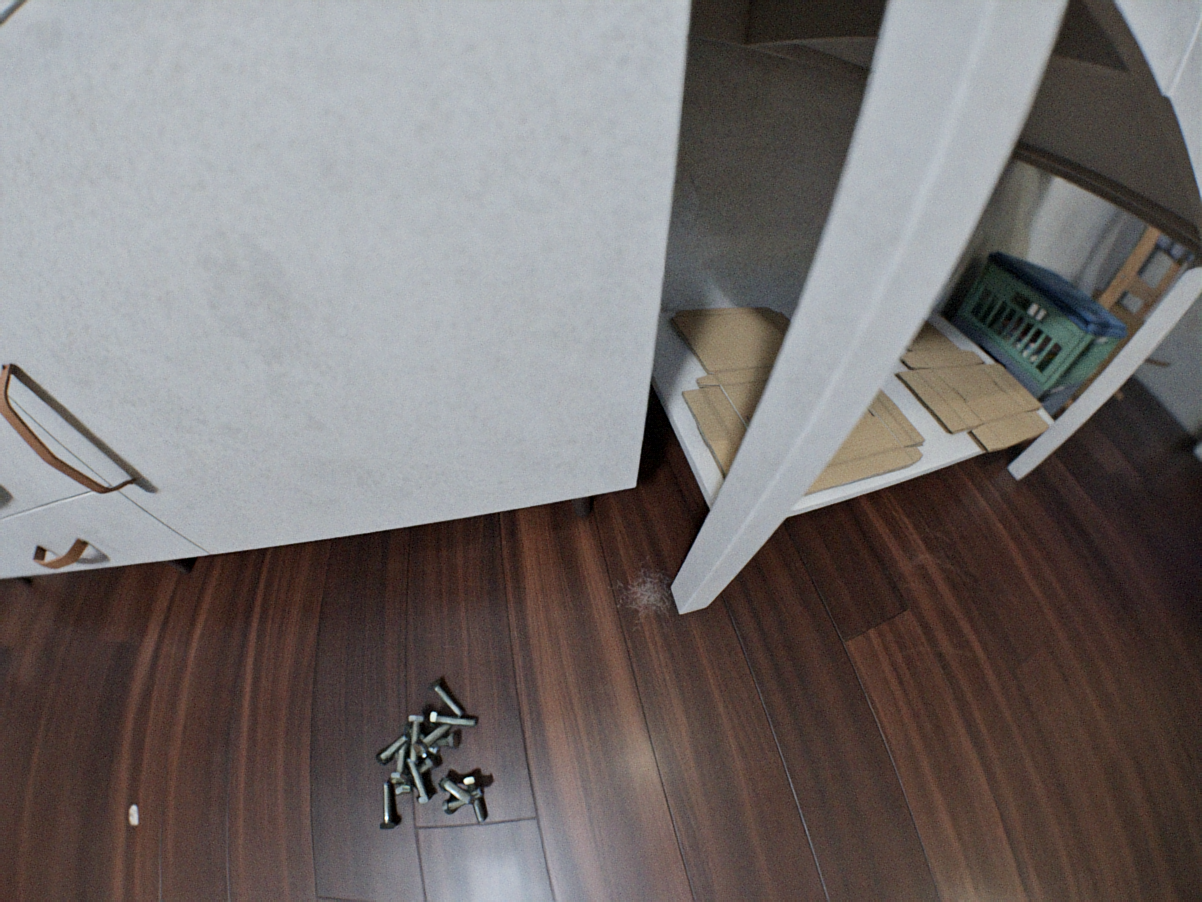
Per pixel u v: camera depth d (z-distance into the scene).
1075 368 0.575
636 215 0.193
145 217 0.101
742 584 0.522
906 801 0.300
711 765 0.365
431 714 0.377
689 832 0.314
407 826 0.302
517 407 0.292
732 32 0.324
